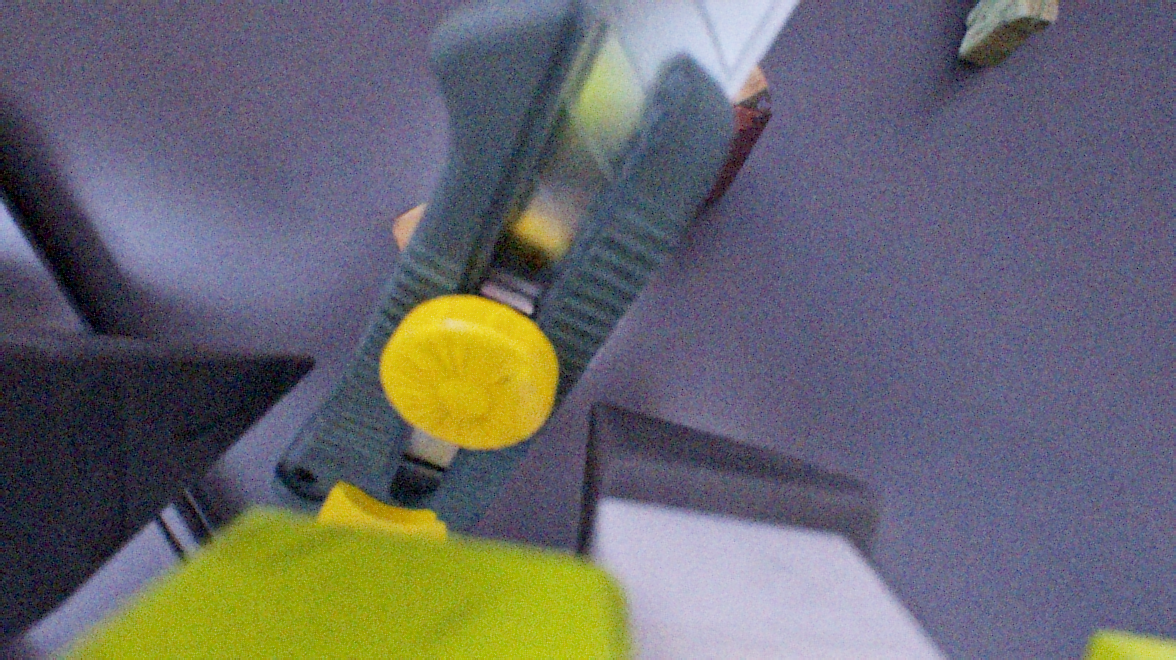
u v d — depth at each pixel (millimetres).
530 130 58
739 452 56
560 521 262
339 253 282
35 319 263
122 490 64
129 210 293
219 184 291
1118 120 260
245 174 290
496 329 67
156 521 256
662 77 62
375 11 293
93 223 294
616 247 65
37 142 301
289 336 280
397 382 72
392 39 291
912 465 252
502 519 264
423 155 284
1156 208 255
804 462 56
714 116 55
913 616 247
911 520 250
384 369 71
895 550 250
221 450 80
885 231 263
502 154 59
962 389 254
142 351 64
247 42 297
